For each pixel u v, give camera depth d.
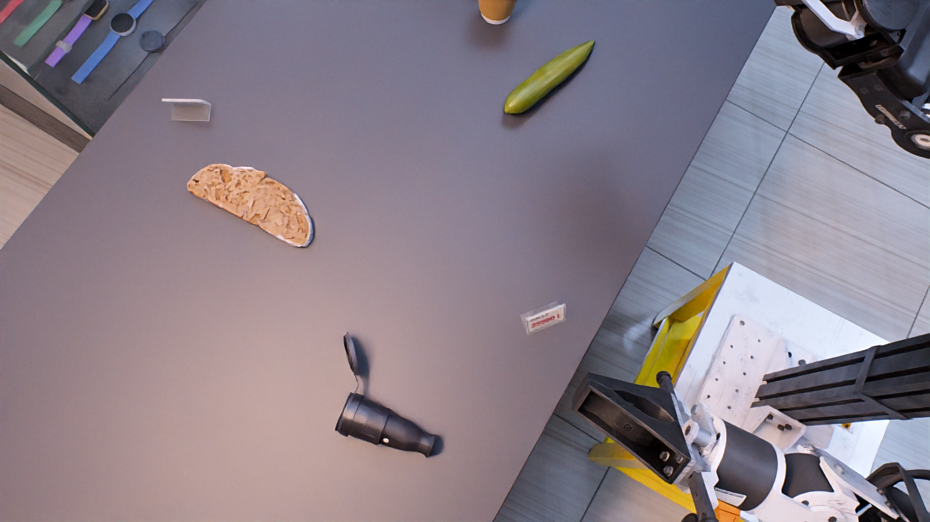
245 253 0.917
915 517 0.527
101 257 0.911
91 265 0.908
